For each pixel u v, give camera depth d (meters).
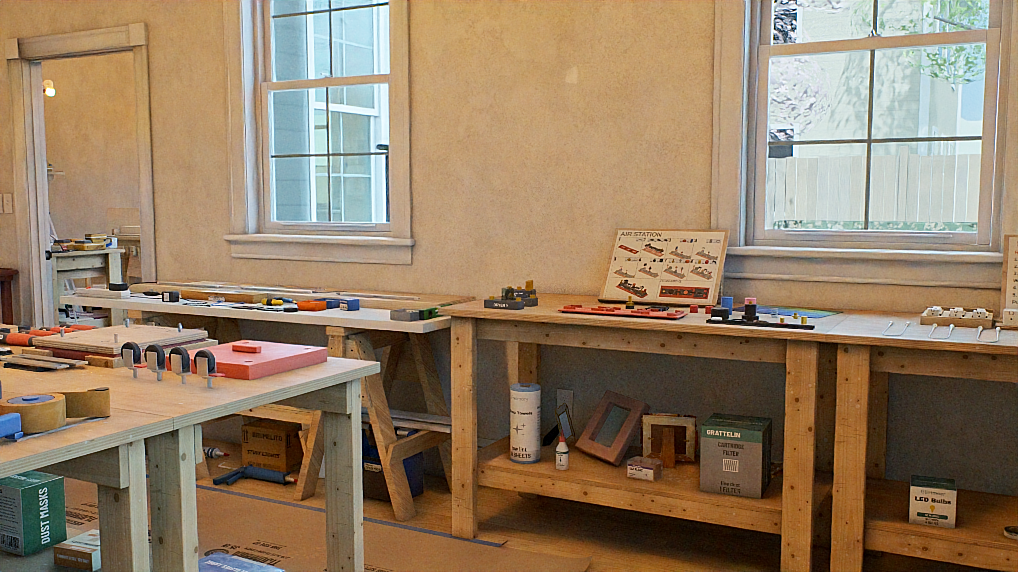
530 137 3.913
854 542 2.833
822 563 3.256
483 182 4.037
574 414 3.930
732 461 3.091
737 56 3.475
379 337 3.916
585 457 3.555
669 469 3.399
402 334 4.064
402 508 3.684
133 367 2.086
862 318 3.114
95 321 6.084
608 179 3.767
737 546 3.414
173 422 1.745
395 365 4.209
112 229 9.584
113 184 10.496
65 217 10.923
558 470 3.388
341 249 4.406
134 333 2.466
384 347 4.138
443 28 4.062
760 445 3.049
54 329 2.681
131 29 4.911
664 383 3.732
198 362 1.988
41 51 5.280
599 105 3.757
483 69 3.988
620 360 3.812
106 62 10.376
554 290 3.923
